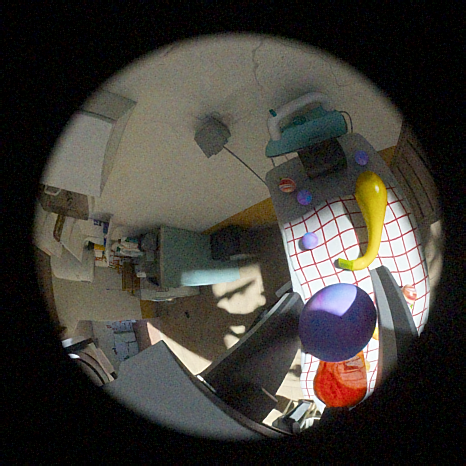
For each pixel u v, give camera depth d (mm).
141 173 448
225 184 647
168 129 312
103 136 147
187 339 1913
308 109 283
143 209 693
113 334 4625
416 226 116
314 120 239
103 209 562
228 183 643
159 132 311
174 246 960
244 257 1268
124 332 5060
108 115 121
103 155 190
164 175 502
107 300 1948
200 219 961
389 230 164
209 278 1124
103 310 1771
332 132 246
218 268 1245
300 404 104
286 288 925
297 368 822
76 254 571
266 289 1226
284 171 345
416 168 217
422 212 284
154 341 3105
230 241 1040
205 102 257
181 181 565
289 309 53
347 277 214
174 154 416
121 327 5284
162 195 624
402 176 368
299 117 259
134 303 2465
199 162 484
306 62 122
